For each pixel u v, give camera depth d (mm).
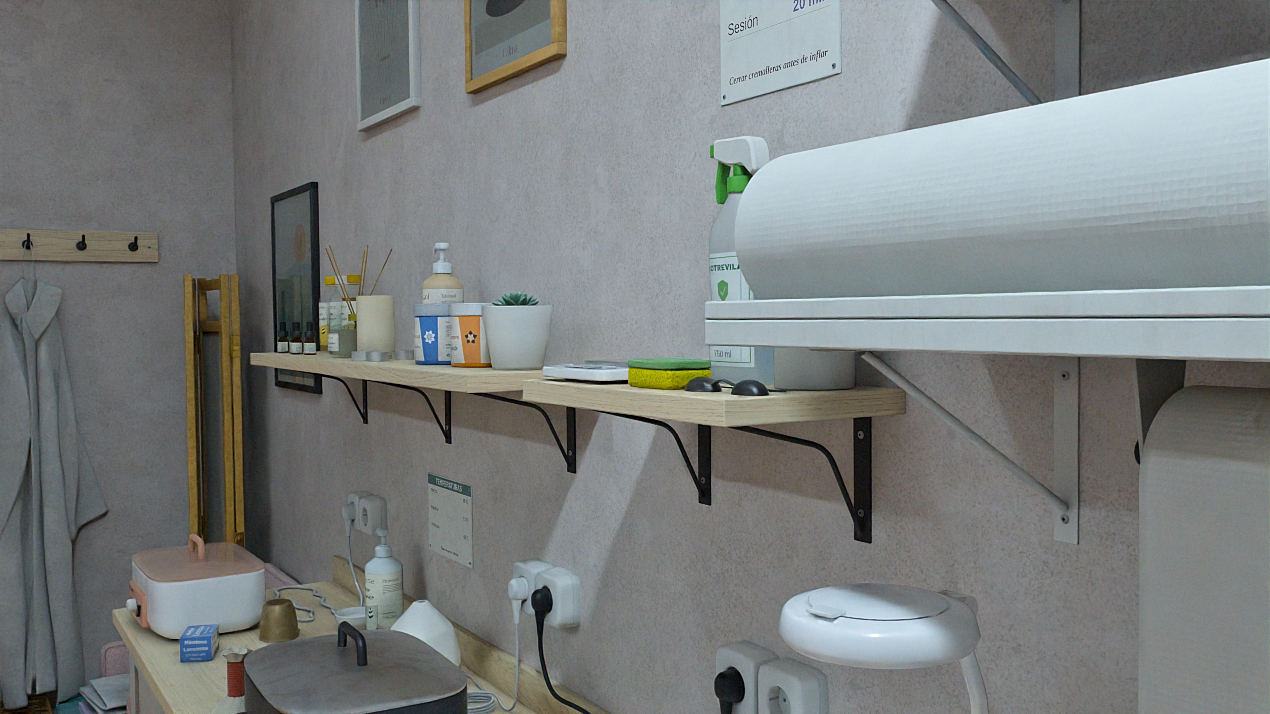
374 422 2459
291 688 1419
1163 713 708
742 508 1332
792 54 1229
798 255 803
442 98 2081
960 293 702
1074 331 586
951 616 784
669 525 1467
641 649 1535
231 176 3545
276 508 3207
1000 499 1006
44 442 3203
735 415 994
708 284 1378
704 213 1381
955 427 872
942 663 761
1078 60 922
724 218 1198
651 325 1491
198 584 2189
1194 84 574
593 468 1635
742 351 1176
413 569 2278
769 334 802
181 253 3474
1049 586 964
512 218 1842
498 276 1894
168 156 3448
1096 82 912
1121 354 563
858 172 758
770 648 1294
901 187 716
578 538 1680
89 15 3325
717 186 1242
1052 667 964
